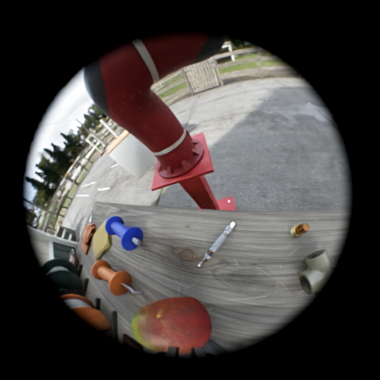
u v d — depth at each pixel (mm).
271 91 1868
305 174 851
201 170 327
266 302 123
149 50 81
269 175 1047
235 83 3031
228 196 1152
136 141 1677
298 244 145
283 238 164
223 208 1101
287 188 898
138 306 204
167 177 367
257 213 209
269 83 2161
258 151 1248
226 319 133
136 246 284
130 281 245
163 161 345
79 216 3074
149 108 202
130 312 199
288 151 1053
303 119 1123
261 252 172
